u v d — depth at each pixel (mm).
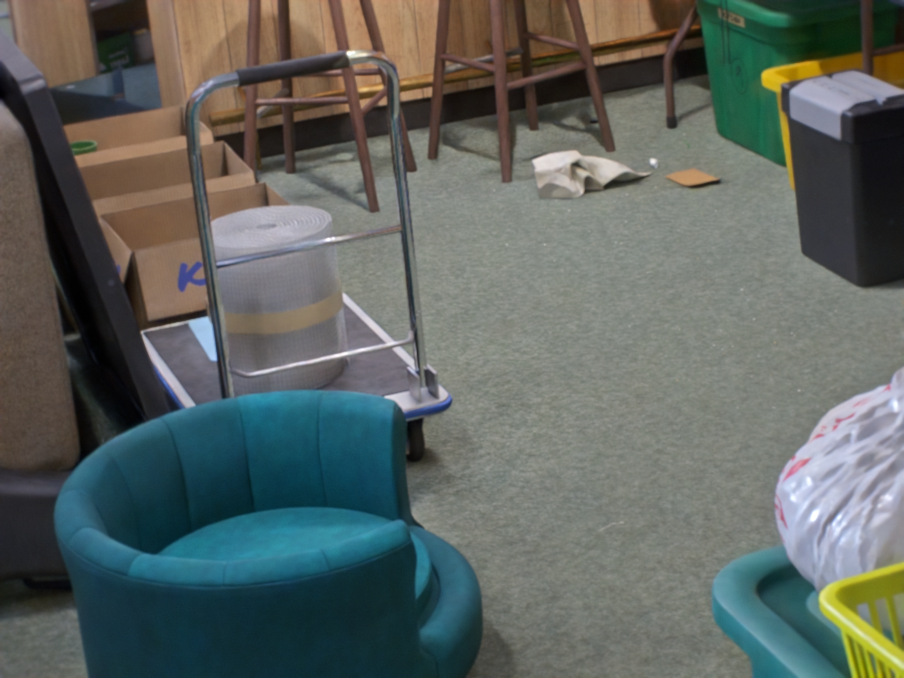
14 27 6701
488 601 3915
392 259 5640
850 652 1924
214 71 6448
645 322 5075
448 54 6272
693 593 3871
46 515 3968
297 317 4417
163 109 6028
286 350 4530
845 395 4591
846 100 5057
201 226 4152
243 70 4057
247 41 5985
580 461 4416
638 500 4230
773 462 4328
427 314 5255
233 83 4053
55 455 4309
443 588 3616
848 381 4656
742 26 6014
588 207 5874
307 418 3819
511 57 6731
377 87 6479
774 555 2225
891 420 2128
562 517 4194
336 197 6163
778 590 2183
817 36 5864
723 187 5922
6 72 4286
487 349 5014
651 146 6324
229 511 3845
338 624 3298
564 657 3710
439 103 6347
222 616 3264
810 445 2178
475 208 5957
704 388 4694
